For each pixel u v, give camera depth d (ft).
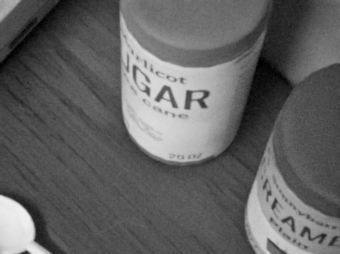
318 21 1.961
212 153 2.124
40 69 2.251
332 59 2.027
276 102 2.216
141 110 1.959
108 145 2.189
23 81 2.242
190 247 2.112
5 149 2.190
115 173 2.168
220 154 2.178
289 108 1.627
